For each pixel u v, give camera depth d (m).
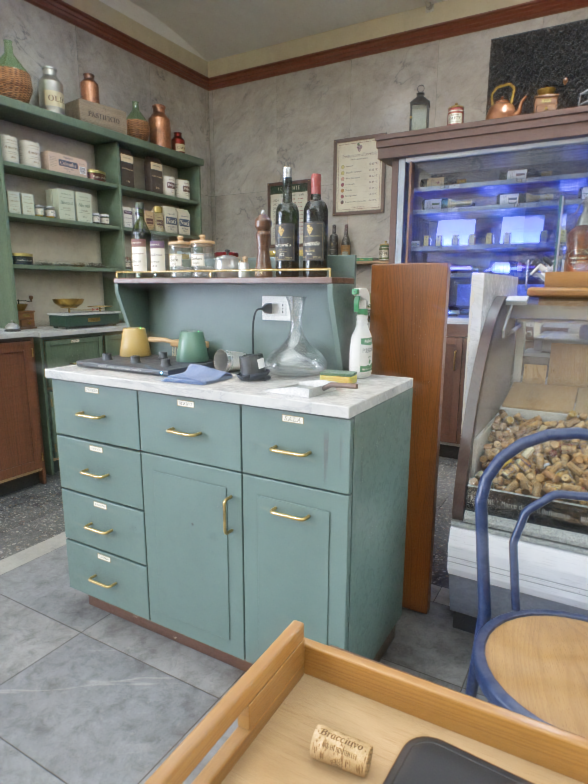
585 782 0.398
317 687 0.493
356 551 1.372
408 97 4.050
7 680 1.619
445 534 2.589
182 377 1.544
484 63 3.757
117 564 1.785
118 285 1.974
